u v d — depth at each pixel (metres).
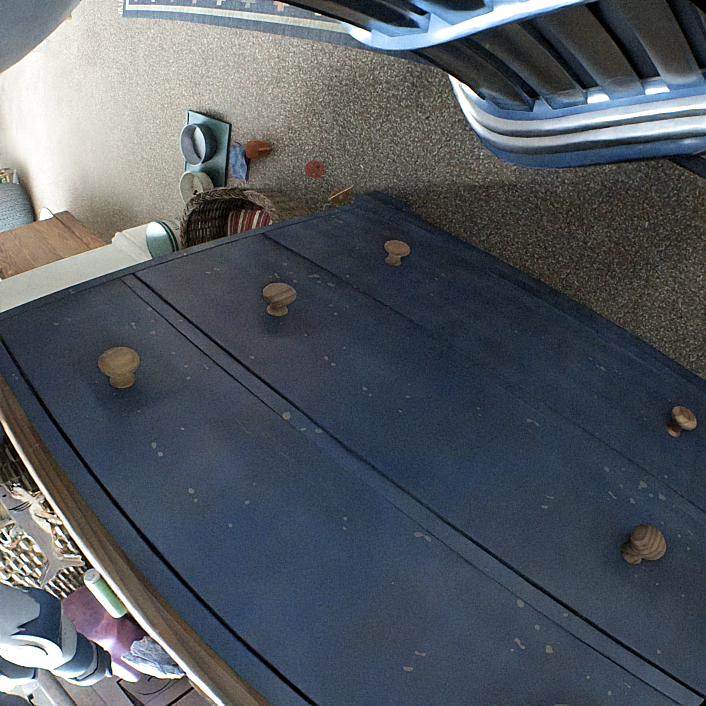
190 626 0.263
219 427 0.396
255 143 1.033
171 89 1.159
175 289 0.539
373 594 0.303
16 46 0.109
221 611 0.275
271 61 0.897
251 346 0.484
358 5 0.211
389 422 0.436
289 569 0.308
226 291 0.553
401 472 0.393
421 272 0.677
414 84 0.729
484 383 0.505
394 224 0.801
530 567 0.336
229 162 1.140
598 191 0.621
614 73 0.310
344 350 0.506
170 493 0.337
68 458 0.340
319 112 0.888
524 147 0.501
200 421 0.397
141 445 0.365
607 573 0.337
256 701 0.222
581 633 0.293
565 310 0.668
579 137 0.450
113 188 1.650
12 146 2.440
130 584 0.263
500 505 0.381
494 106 0.455
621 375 0.570
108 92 1.388
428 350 0.533
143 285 0.536
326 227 0.739
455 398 0.478
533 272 0.757
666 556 0.355
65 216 2.053
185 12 0.973
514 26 0.244
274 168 1.046
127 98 1.325
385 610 0.295
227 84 1.014
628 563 0.347
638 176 0.569
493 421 0.461
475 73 0.343
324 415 0.429
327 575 0.310
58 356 0.421
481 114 0.479
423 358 0.520
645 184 0.567
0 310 1.095
